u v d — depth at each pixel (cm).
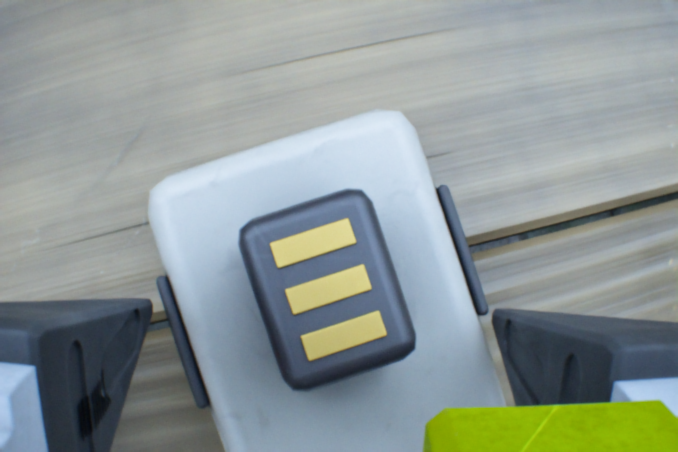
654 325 9.3
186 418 15.8
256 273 10.5
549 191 16.8
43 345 7.5
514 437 5.2
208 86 16.4
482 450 5.0
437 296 13.1
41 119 16.1
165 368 15.8
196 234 12.9
